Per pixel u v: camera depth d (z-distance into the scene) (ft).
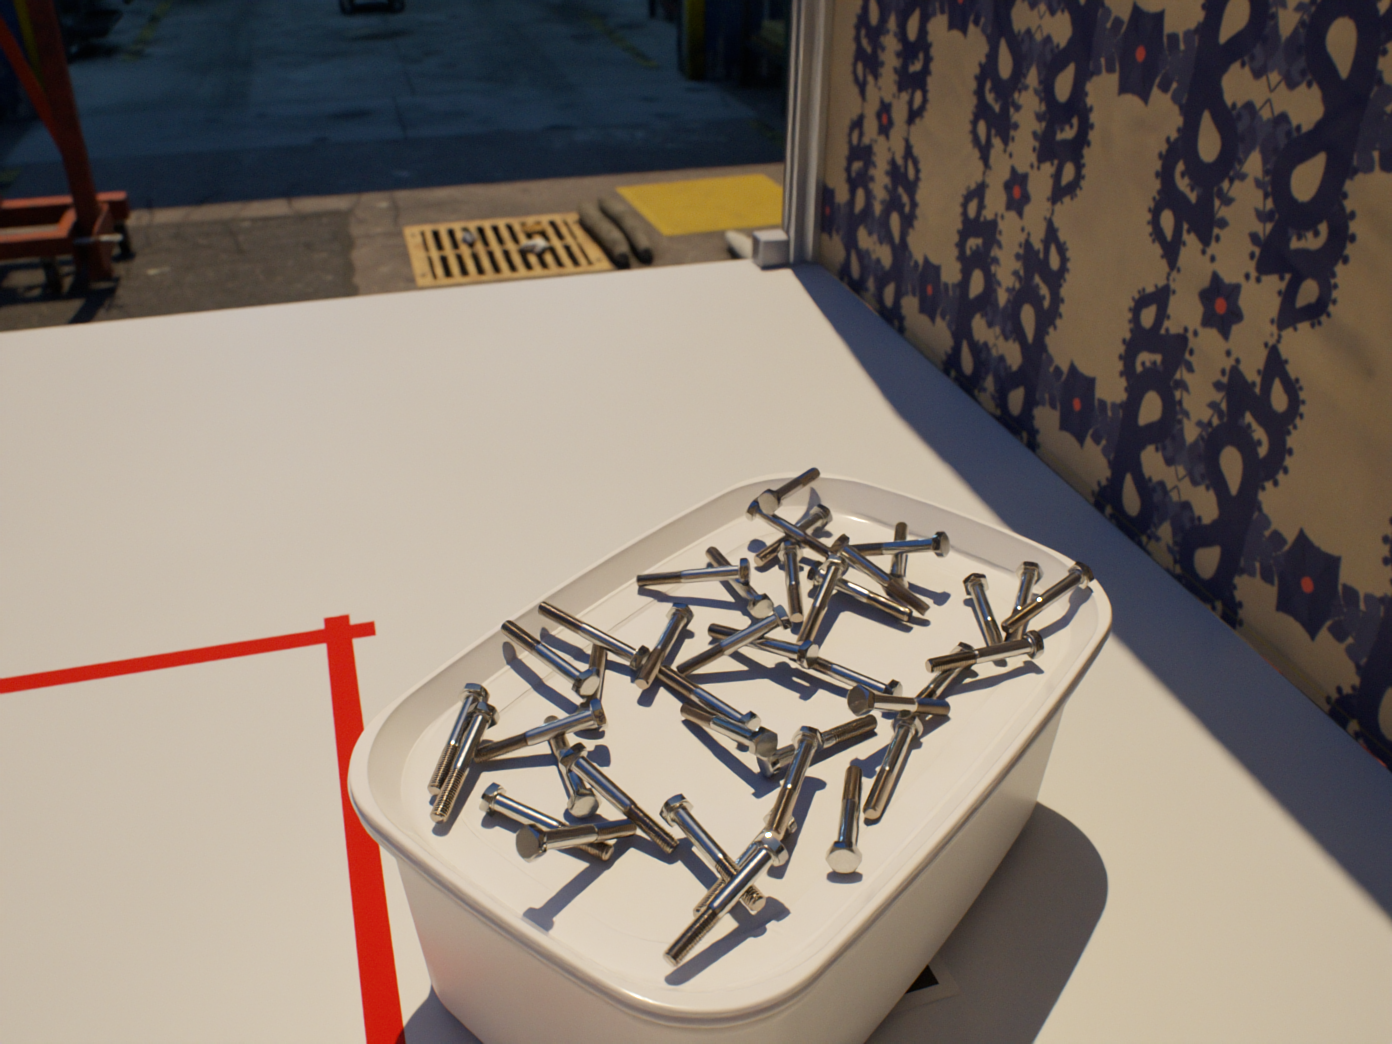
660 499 2.521
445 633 2.118
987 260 2.785
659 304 3.462
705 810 1.318
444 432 2.772
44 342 3.201
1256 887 1.641
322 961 1.525
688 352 3.172
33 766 1.821
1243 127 1.940
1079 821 1.745
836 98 3.464
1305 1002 1.483
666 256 12.807
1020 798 1.578
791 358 3.145
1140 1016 1.466
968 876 1.486
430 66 21.359
